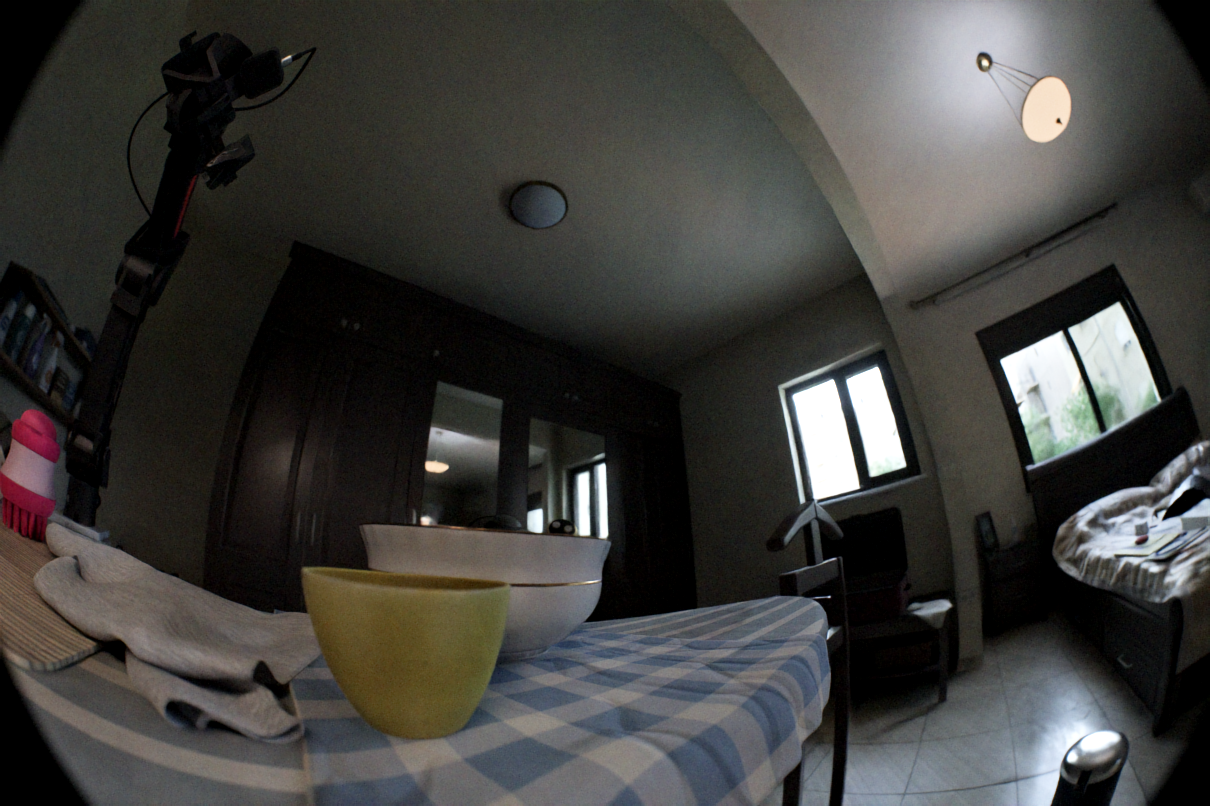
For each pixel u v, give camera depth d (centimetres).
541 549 23.7
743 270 254.3
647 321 308.6
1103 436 117.3
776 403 286.9
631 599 249.6
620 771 9.2
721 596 274.3
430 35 100.3
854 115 137.6
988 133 118.1
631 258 242.9
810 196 191.4
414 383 192.6
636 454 303.6
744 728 12.8
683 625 41.6
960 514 154.3
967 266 226.3
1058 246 161.7
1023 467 177.0
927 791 48.2
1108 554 59.1
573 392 273.7
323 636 9.9
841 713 68.2
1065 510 132.0
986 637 141.5
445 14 93.1
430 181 172.8
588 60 123.7
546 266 245.2
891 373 230.9
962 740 63.6
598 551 28.2
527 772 8.7
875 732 100.8
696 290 274.5
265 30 63.4
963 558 145.1
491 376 230.2
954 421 232.7
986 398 213.5
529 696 17.7
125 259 18.8
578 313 294.8
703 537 304.1
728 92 137.5
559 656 28.1
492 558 22.1
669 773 9.5
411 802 5.7
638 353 353.7
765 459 281.9
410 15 88.8
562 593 24.2
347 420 159.8
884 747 86.3
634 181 187.6
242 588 96.5
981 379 219.3
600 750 10.6
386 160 154.1
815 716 16.9
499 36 108.1
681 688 18.7
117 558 8.1
